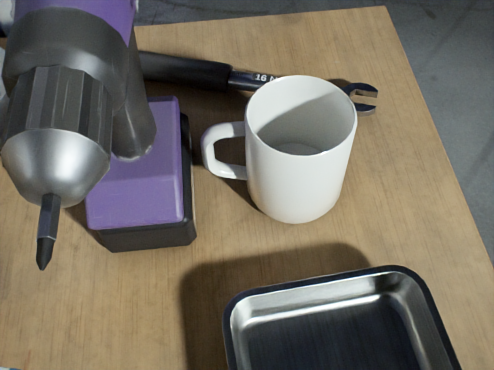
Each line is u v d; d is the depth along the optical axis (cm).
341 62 53.7
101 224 35.0
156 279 40.4
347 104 38.0
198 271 40.7
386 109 49.9
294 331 37.7
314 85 39.7
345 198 44.3
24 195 19.0
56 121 18.5
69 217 43.7
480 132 163.5
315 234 42.3
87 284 40.2
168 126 37.6
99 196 34.9
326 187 38.9
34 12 21.1
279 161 35.8
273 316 38.2
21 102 19.3
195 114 50.0
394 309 38.5
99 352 37.2
